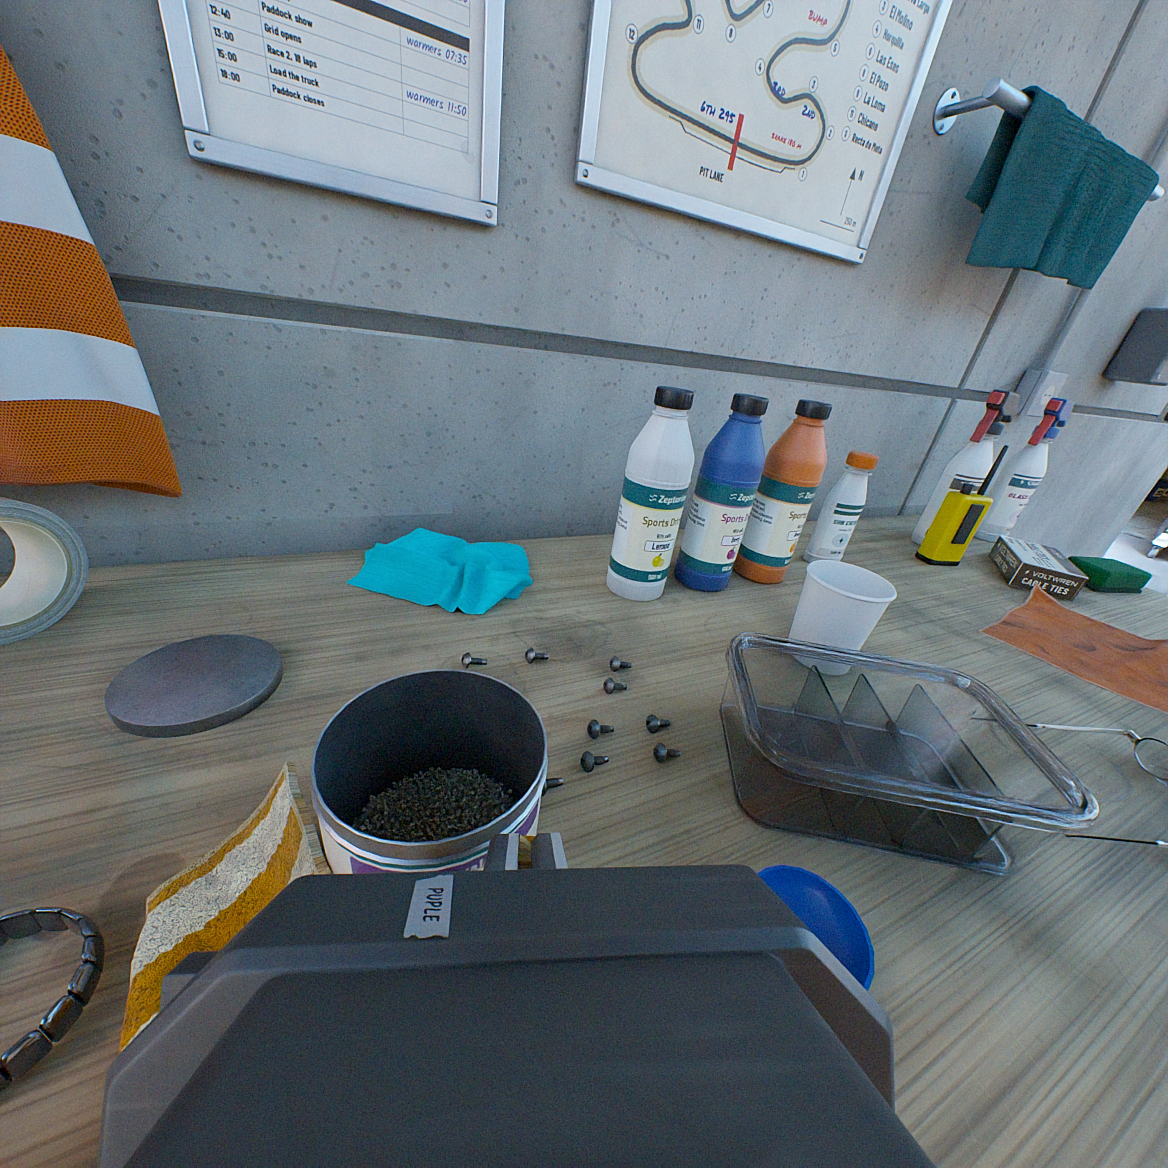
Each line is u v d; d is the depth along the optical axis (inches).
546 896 3.43
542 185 18.77
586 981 2.75
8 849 9.54
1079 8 24.89
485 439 22.62
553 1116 1.98
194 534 19.47
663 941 3.02
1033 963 10.20
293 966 2.76
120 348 14.54
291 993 2.60
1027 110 22.95
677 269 22.59
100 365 14.47
